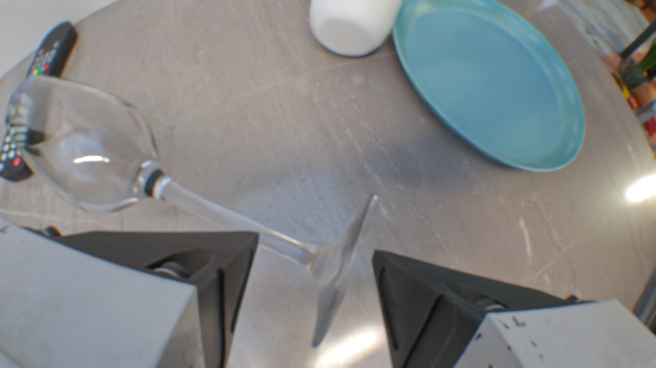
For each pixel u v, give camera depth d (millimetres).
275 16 270
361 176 223
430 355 50
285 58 252
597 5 2055
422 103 252
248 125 227
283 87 242
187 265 50
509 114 255
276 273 194
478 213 224
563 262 218
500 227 222
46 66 203
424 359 52
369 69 258
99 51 240
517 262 213
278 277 193
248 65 246
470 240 215
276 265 195
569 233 228
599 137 279
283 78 245
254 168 216
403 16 265
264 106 234
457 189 228
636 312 206
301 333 182
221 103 231
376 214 214
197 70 240
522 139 247
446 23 288
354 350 182
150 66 237
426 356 52
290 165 220
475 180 233
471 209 224
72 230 181
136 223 192
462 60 269
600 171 260
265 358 174
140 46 245
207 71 240
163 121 220
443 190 227
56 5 209
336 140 230
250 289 188
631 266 225
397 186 223
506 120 252
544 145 250
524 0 357
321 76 249
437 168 232
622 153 279
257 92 237
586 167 258
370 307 192
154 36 250
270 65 248
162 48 246
